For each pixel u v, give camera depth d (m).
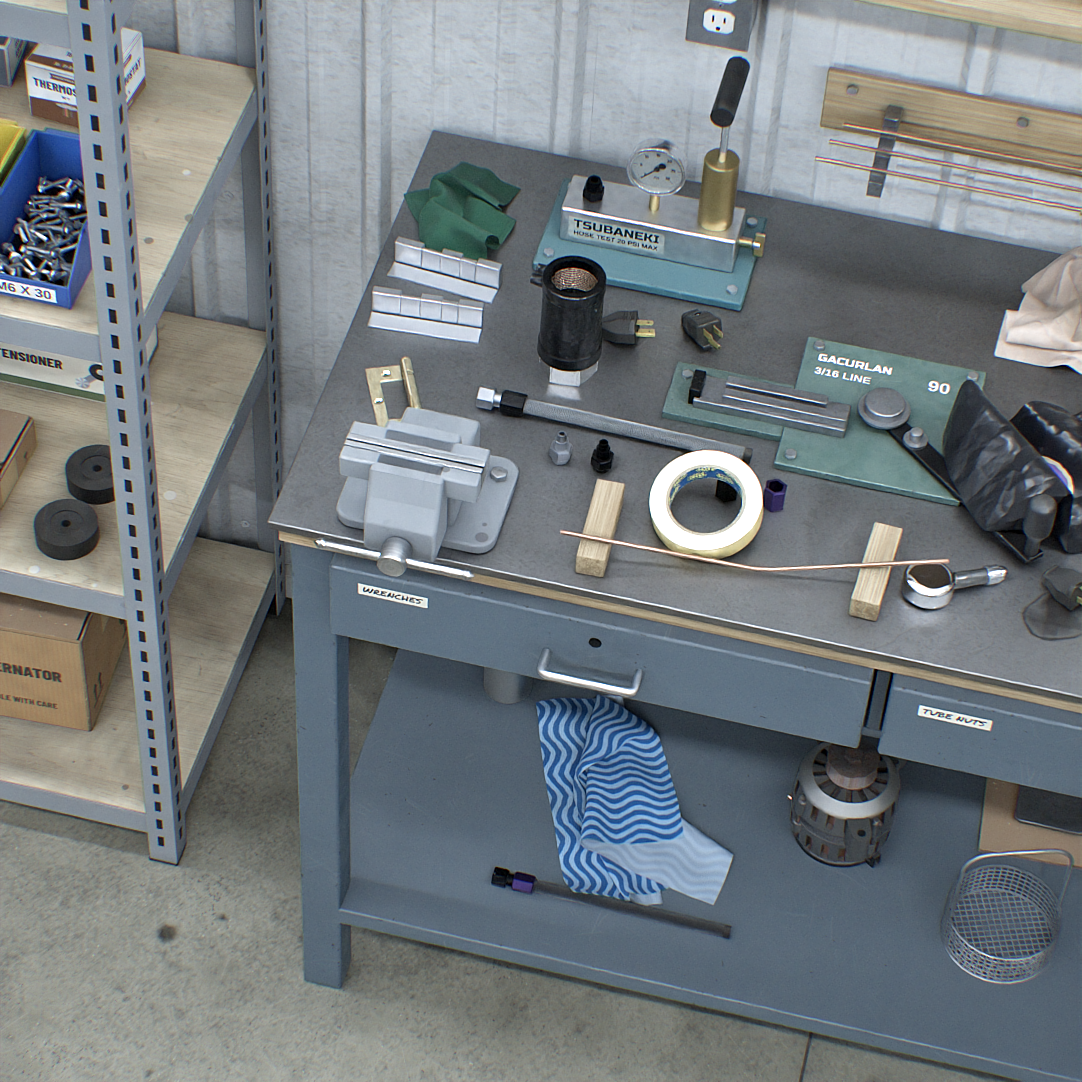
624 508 3.078
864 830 3.593
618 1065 3.697
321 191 3.607
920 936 3.631
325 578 3.152
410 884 3.646
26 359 3.652
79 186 3.279
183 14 3.430
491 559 3.023
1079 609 3.015
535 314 3.264
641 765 3.781
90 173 2.970
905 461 3.129
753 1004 3.555
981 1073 3.715
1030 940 3.635
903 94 3.253
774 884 3.672
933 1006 3.565
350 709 4.051
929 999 3.571
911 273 3.338
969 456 3.087
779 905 3.652
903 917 3.649
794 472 3.122
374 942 3.801
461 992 3.757
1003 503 3.044
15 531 3.532
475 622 3.088
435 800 3.733
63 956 3.764
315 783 3.432
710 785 3.770
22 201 3.252
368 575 3.074
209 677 3.949
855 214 3.399
